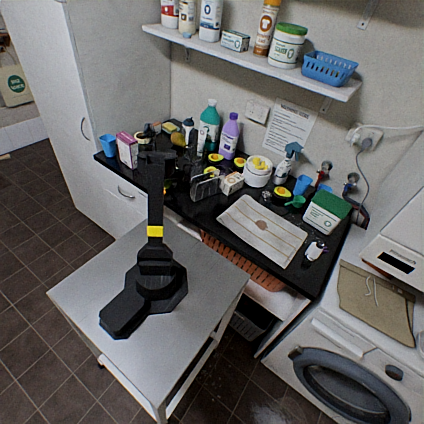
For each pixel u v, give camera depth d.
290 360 1.264
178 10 1.115
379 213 0.851
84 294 0.776
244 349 1.552
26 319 1.512
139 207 1.290
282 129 1.250
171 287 0.779
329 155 1.187
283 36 0.876
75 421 1.228
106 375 1.371
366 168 1.123
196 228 1.455
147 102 1.421
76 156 1.485
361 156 1.108
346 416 1.145
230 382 1.423
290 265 0.952
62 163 1.676
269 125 1.279
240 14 1.082
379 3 0.824
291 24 0.915
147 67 1.302
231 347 1.550
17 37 1.154
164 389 0.637
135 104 1.357
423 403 0.869
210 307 0.799
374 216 0.892
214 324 0.764
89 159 1.406
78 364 1.389
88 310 0.745
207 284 0.852
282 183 1.295
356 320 0.885
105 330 0.705
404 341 0.835
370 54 0.906
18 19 1.072
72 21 0.923
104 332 0.709
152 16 1.181
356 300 0.925
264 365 1.505
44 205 2.134
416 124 0.937
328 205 1.026
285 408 1.373
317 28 0.954
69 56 1.006
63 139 1.462
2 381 1.297
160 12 1.205
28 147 2.645
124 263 0.867
